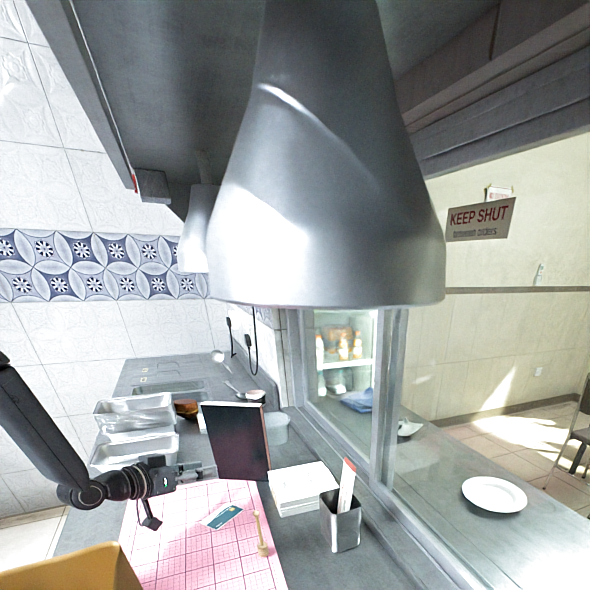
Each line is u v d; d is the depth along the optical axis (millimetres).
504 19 259
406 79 361
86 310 1783
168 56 329
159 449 1014
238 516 765
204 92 398
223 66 344
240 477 886
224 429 809
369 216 173
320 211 169
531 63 277
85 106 326
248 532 721
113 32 296
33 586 331
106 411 1072
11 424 438
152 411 1026
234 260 188
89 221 1624
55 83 1387
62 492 518
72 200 1567
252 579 615
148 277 1824
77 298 1744
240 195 180
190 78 368
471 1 251
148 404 1127
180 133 530
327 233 170
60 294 1709
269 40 169
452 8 259
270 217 172
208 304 2005
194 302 1970
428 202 201
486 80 304
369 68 171
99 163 1546
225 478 891
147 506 638
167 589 593
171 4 261
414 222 186
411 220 185
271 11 167
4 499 2060
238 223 180
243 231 179
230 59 331
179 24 284
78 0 260
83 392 1959
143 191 763
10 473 2006
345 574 633
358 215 172
